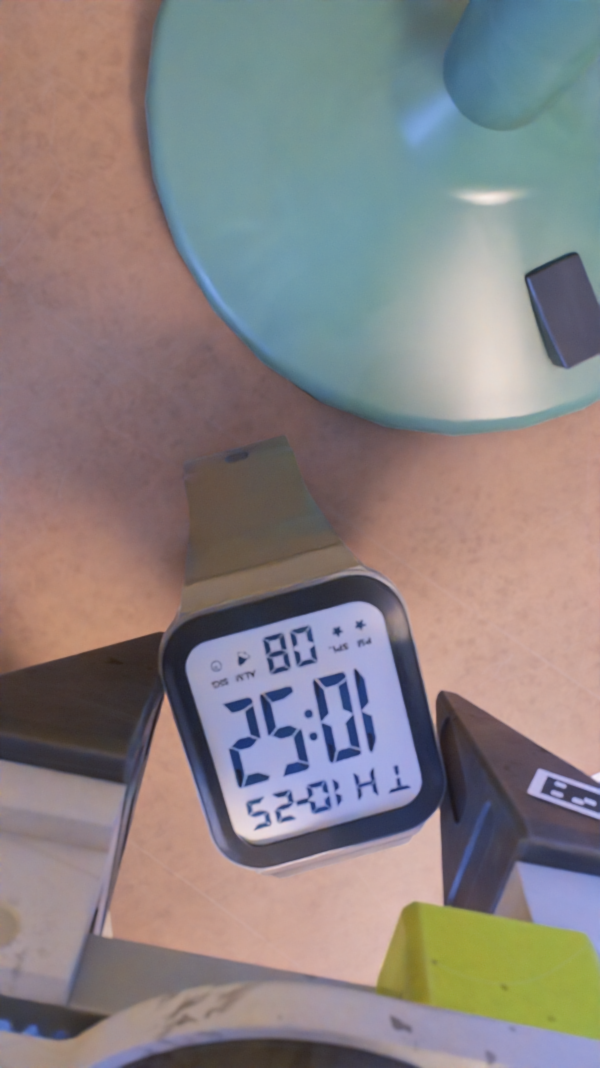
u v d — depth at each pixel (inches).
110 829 4.29
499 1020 3.48
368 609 5.76
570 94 6.55
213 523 6.12
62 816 4.27
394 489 8.10
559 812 5.00
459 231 6.92
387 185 6.84
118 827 4.63
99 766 4.54
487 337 7.27
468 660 8.35
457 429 7.59
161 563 8.05
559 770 5.72
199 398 7.89
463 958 3.73
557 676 8.43
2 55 7.43
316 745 5.95
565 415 8.11
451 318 7.19
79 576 8.02
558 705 8.46
